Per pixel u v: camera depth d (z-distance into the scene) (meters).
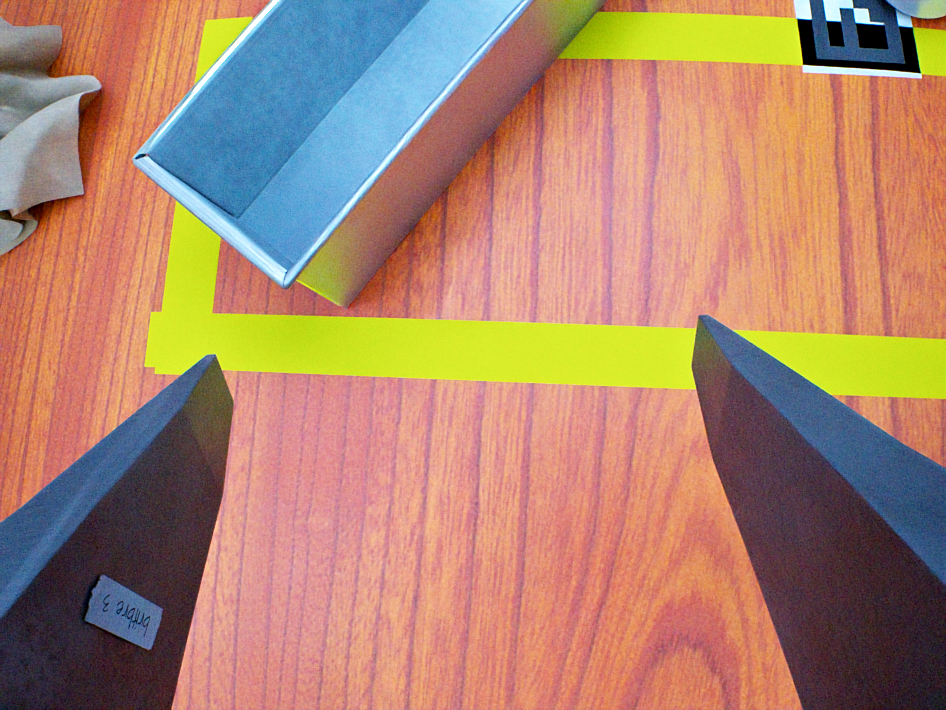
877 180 0.401
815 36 0.418
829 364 0.388
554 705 0.375
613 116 0.423
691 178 0.412
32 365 0.437
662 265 0.406
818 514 0.075
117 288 0.439
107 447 0.086
